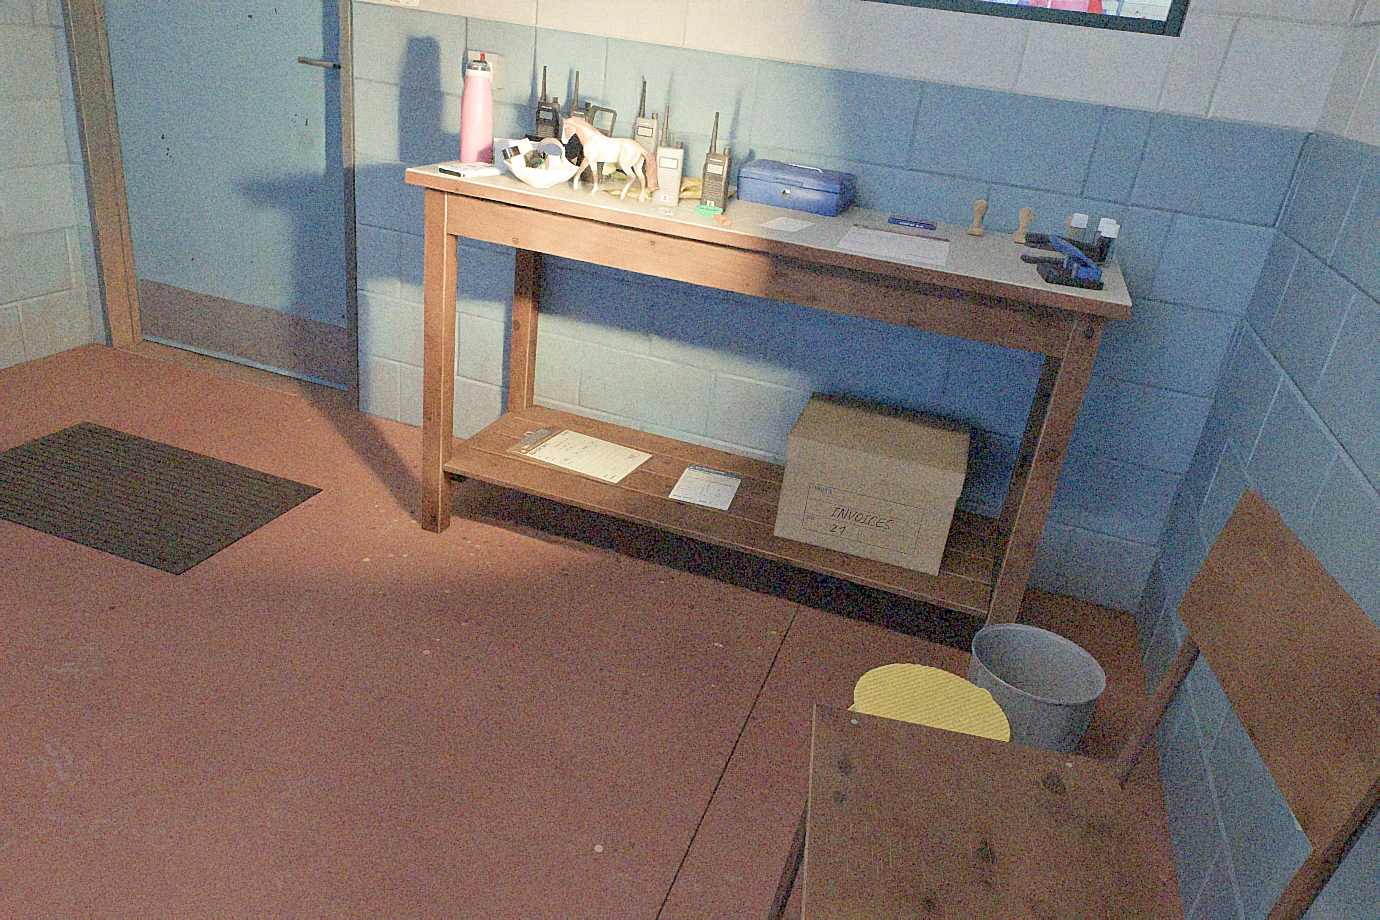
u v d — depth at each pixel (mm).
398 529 2527
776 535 2309
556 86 2578
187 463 2697
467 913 1510
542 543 2549
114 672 1912
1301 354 1783
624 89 2523
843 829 1142
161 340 3476
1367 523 1339
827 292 1983
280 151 3047
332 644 2067
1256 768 1510
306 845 1591
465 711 1926
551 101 2597
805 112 2399
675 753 1888
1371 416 1415
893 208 2411
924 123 2322
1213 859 1598
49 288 3223
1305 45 2039
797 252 1938
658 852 1662
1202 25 2083
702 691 2070
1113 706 2199
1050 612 2539
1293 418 1738
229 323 3349
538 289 2732
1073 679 1909
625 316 2745
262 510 2521
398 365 3057
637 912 1548
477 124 2243
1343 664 893
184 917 1450
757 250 1964
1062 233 2309
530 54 2572
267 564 2311
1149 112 2171
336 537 2456
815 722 1311
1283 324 1933
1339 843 842
